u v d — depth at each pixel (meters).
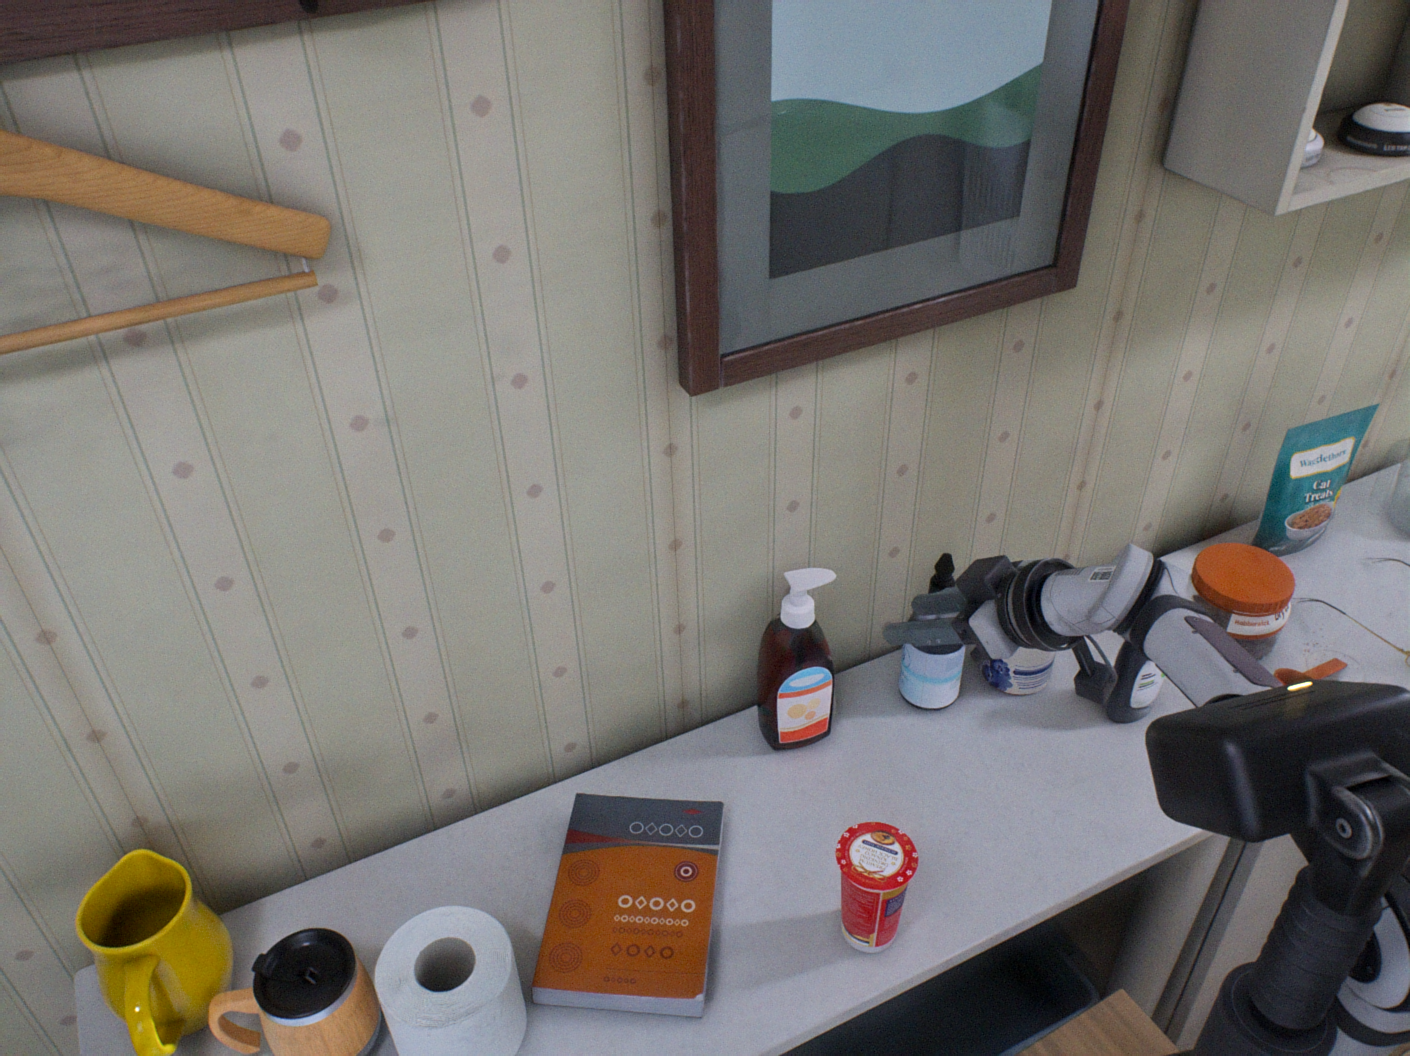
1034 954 1.525
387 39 0.763
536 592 1.083
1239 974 0.581
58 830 0.989
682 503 1.104
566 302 0.930
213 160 0.756
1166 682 1.308
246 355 0.837
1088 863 1.125
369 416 0.907
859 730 1.264
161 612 0.919
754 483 1.132
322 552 0.956
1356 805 0.466
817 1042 1.477
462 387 0.930
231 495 0.891
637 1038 0.999
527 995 1.032
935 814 1.174
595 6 0.812
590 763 1.251
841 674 1.330
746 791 1.203
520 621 1.094
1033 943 1.520
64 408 0.800
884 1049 1.468
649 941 1.040
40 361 0.776
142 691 0.951
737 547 1.170
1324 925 0.504
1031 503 1.349
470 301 0.892
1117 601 0.792
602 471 1.040
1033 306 1.171
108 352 0.792
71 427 0.809
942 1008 1.508
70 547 0.856
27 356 0.771
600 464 1.035
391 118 0.792
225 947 1.002
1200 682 0.709
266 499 0.906
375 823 1.155
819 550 1.228
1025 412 1.255
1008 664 1.272
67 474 0.826
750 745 1.251
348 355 0.871
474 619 1.068
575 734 1.215
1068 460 1.336
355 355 0.874
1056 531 1.401
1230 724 0.497
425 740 1.123
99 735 0.956
